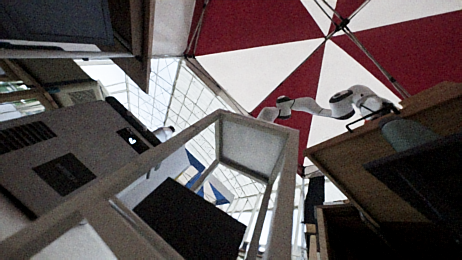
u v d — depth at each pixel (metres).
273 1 1.593
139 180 0.737
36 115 0.453
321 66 1.996
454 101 0.302
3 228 0.255
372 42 1.542
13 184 0.356
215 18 1.804
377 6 1.409
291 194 0.249
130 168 0.278
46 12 0.424
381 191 0.520
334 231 0.761
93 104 0.572
